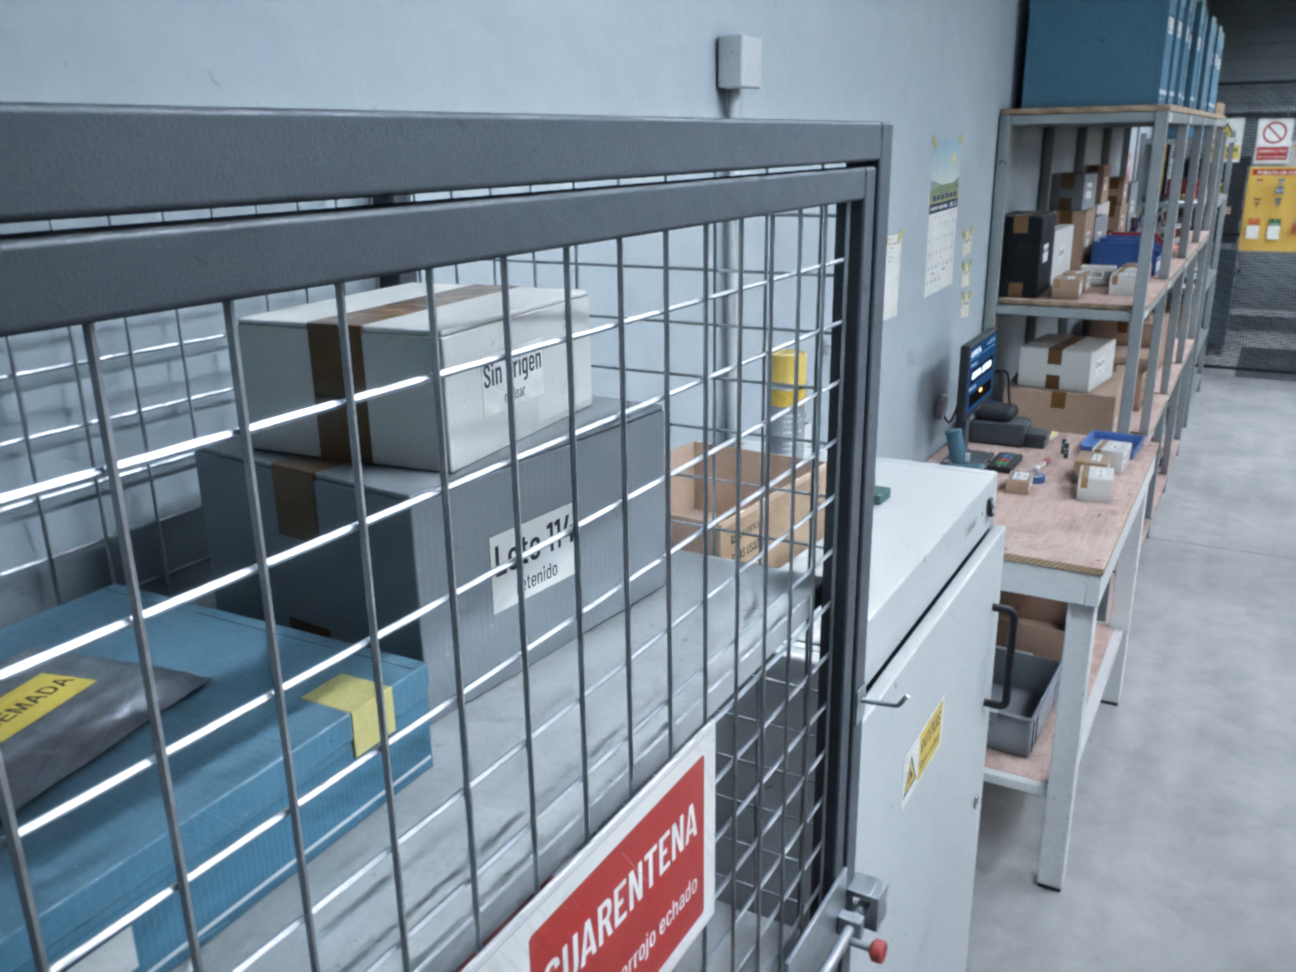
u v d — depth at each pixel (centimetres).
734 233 186.7
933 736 155.4
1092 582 246.6
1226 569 475.8
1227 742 341.0
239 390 36.2
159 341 94.8
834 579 94.3
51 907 46.9
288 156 35.3
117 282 30.9
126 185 30.5
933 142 290.0
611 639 88.4
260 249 35.0
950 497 168.8
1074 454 331.9
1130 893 274.0
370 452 77.1
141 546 96.0
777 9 194.7
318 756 60.6
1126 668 389.3
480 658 78.9
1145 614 432.7
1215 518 538.8
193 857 53.7
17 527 86.0
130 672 63.5
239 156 33.6
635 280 164.3
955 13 292.0
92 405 90.1
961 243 331.2
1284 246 764.6
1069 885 277.3
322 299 110.5
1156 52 334.7
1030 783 272.5
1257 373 858.0
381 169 39.0
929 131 286.1
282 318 78.2
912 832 152.3
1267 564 480.5
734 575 75.9
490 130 43.9
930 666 147.8
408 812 65.9
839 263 87.5
